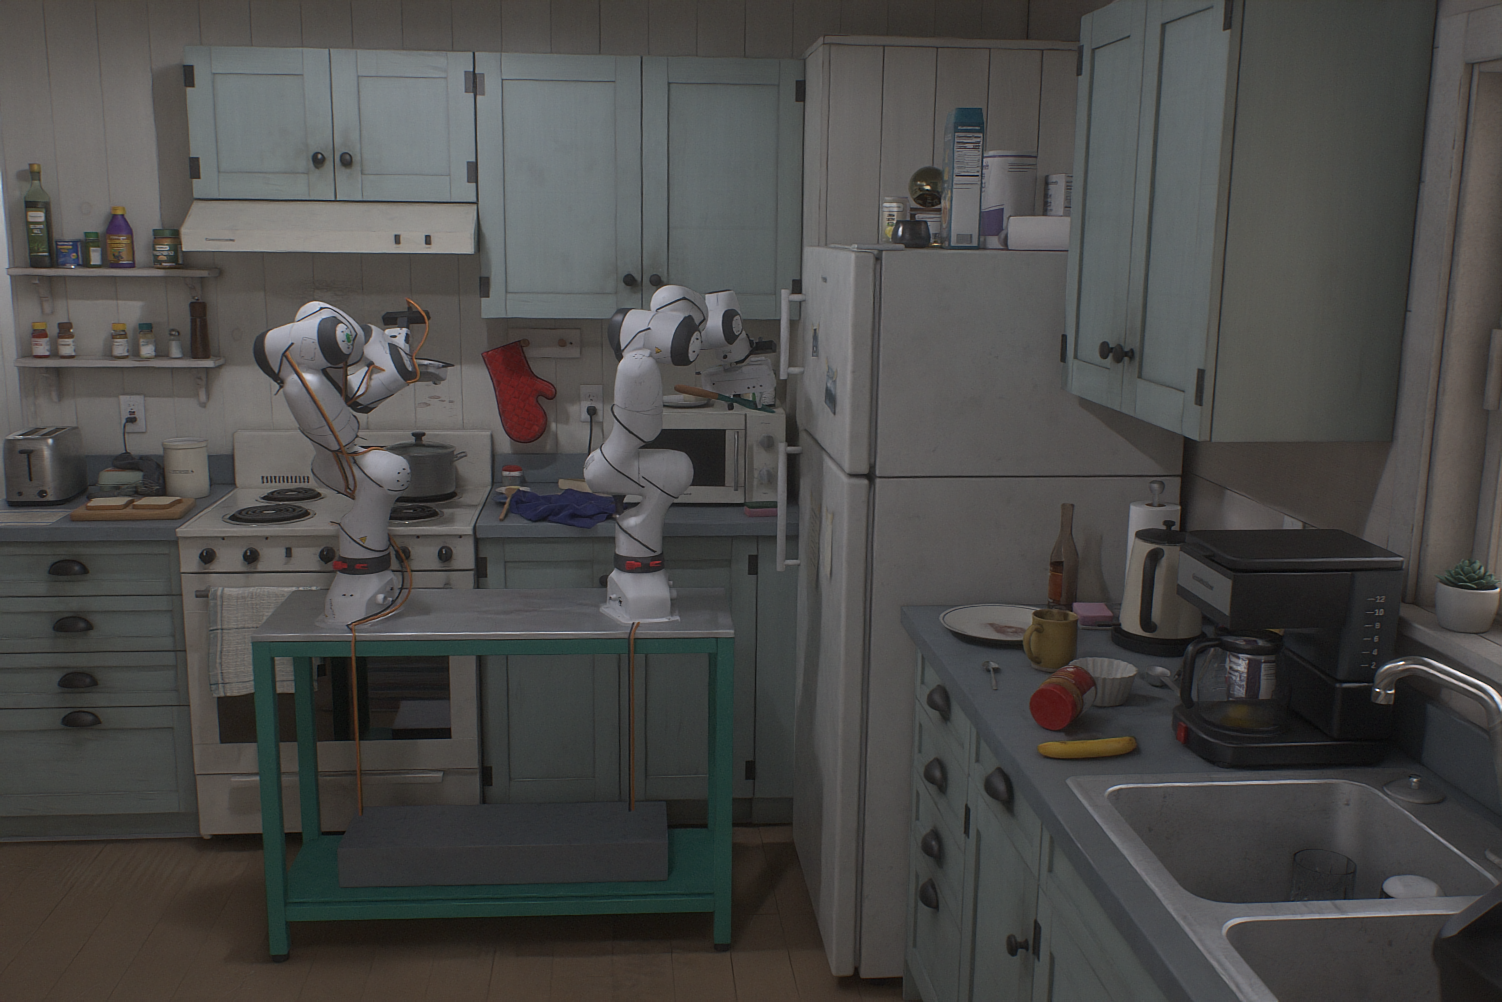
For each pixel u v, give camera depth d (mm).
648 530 3297
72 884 3664
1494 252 2080
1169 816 2057
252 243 3727
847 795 3094
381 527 3268
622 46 4136
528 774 3948
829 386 3160
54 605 3728
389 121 3820
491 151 3851
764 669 3944
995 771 2354
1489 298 2093
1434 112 2104
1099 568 3044
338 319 3094
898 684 3054
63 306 4137
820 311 3302
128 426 4214
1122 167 2551
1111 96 2628
